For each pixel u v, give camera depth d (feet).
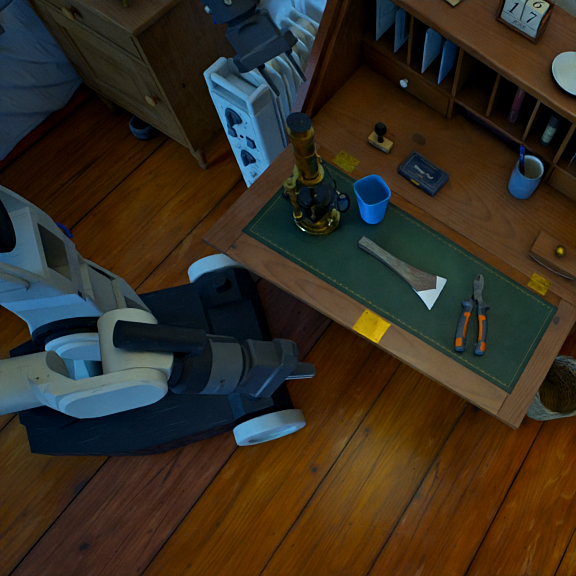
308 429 5.553
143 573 4.839
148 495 5.013
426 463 5.781
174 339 2.156
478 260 3.849
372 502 5.526
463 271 3.793
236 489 5.224
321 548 5.282
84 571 4.726
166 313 4.976
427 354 3.558
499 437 6.079
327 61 3.513
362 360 5.901
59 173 5.583
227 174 6.067
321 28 3.369
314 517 5.341
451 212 3.899
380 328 3.519
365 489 5.542
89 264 3.479
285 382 5.365
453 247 3.824
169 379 2.259
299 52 4.622
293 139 2.745
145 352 2.147
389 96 4.029
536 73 3.292
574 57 3.368
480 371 3.623
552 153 3.978
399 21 3.637
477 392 3.579
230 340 2.448
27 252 2.716
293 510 5.307
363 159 3.825
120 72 4.861
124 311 2.195
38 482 4.812
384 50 3.826
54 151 5.630
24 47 5.097
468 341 3.659
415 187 3.876
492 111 3.925
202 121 5.420
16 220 2.747
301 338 5.788
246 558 5.086
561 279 3.995
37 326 3.176
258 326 5.098
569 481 6.160
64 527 4.774
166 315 4.972
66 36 4.769
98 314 3.304
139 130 5.764
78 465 4.928
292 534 5.247
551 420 6.307
